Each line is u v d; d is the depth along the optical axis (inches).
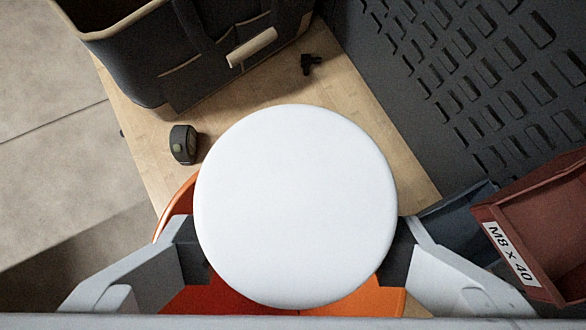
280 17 19.63
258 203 3.23
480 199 18.90
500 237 11.33
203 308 14.17
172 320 2.10
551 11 11.21
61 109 64.63
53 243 56.97
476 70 15.20
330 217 3.16
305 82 25.82
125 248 57.12
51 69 67.24
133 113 24.53
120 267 2.97
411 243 3.34
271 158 3.31
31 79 66.40
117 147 62.65
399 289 11.14
